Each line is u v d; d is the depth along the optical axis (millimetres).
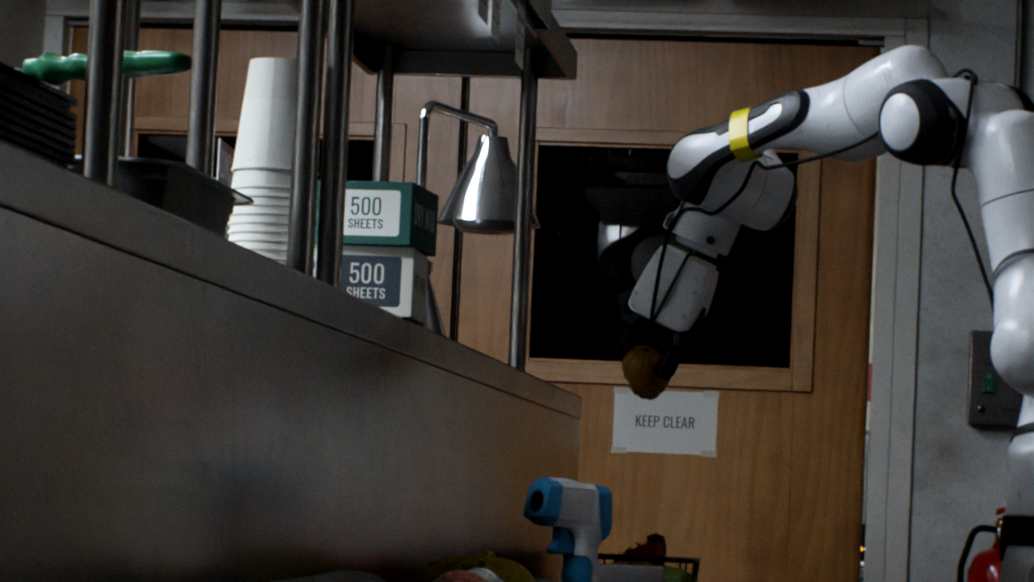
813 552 6469
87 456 1927
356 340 2876
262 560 2482
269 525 2504
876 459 6428
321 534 2737
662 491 6520
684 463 6517
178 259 2149
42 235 1805
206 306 2244
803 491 6479
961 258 6441
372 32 4231
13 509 1767
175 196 2426
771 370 6504
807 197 6507
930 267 6448
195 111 2720
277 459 2527
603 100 6588
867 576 6415
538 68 4314
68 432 1880
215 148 11978
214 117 2728
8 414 1750
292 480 2594
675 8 6543
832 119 3745
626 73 6585
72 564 1901
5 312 1736
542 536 4493
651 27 6548
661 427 6528
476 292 6600
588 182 11770
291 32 6691
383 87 4332
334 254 2839
